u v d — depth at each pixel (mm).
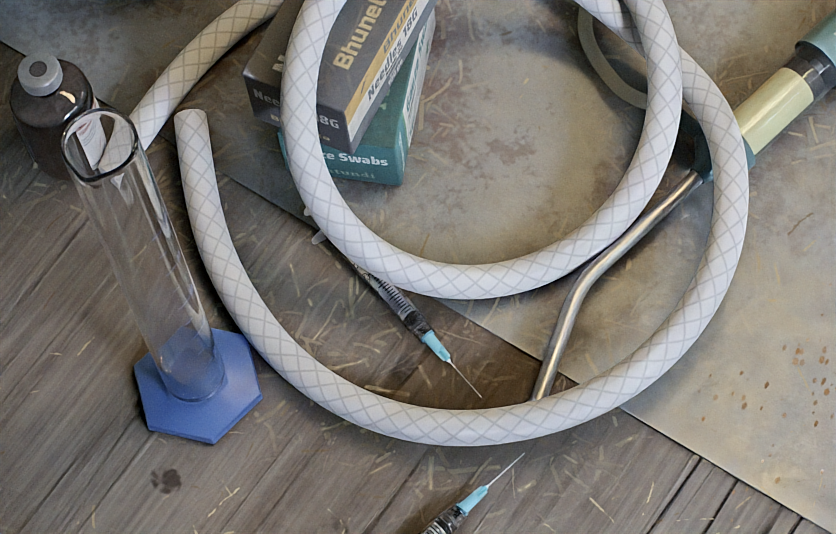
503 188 1083
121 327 1060
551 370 1025
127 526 1017
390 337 1053
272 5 1115
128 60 1122
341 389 1022
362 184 1086
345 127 1022
